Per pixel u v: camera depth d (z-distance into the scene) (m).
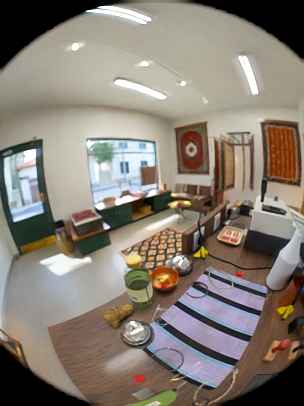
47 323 0.564
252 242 0.440
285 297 0.158
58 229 1.759
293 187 1.780
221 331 0.178
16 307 0.492
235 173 2.913
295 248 0.193
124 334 0.176
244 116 2.185
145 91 1.838
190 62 0.992
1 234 1.074
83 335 0.170
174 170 4.394
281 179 1.992
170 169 4.313
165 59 0.965
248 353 0.086
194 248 0.496
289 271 0.193
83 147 2.271
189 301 0.291
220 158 2.581
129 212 2.899
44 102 1.198
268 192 2.353
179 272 0.400
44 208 1.883
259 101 1.575
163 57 0.919
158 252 1.918
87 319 0.224
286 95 0.823
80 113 1.973
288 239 0.311
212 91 1.778
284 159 1.796
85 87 1.348
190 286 0.349
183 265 0.398
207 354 0.126
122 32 0.347
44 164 1.761
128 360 0.127
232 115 2.406
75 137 2.082
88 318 0.228
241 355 0.090
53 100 1.300
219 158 2.562
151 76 1.415
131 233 2.572
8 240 1.288
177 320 0.236
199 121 3.155
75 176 2.297
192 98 2.217
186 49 0.706
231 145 2.487
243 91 1.448
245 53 0.430
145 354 0.147
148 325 0.224
